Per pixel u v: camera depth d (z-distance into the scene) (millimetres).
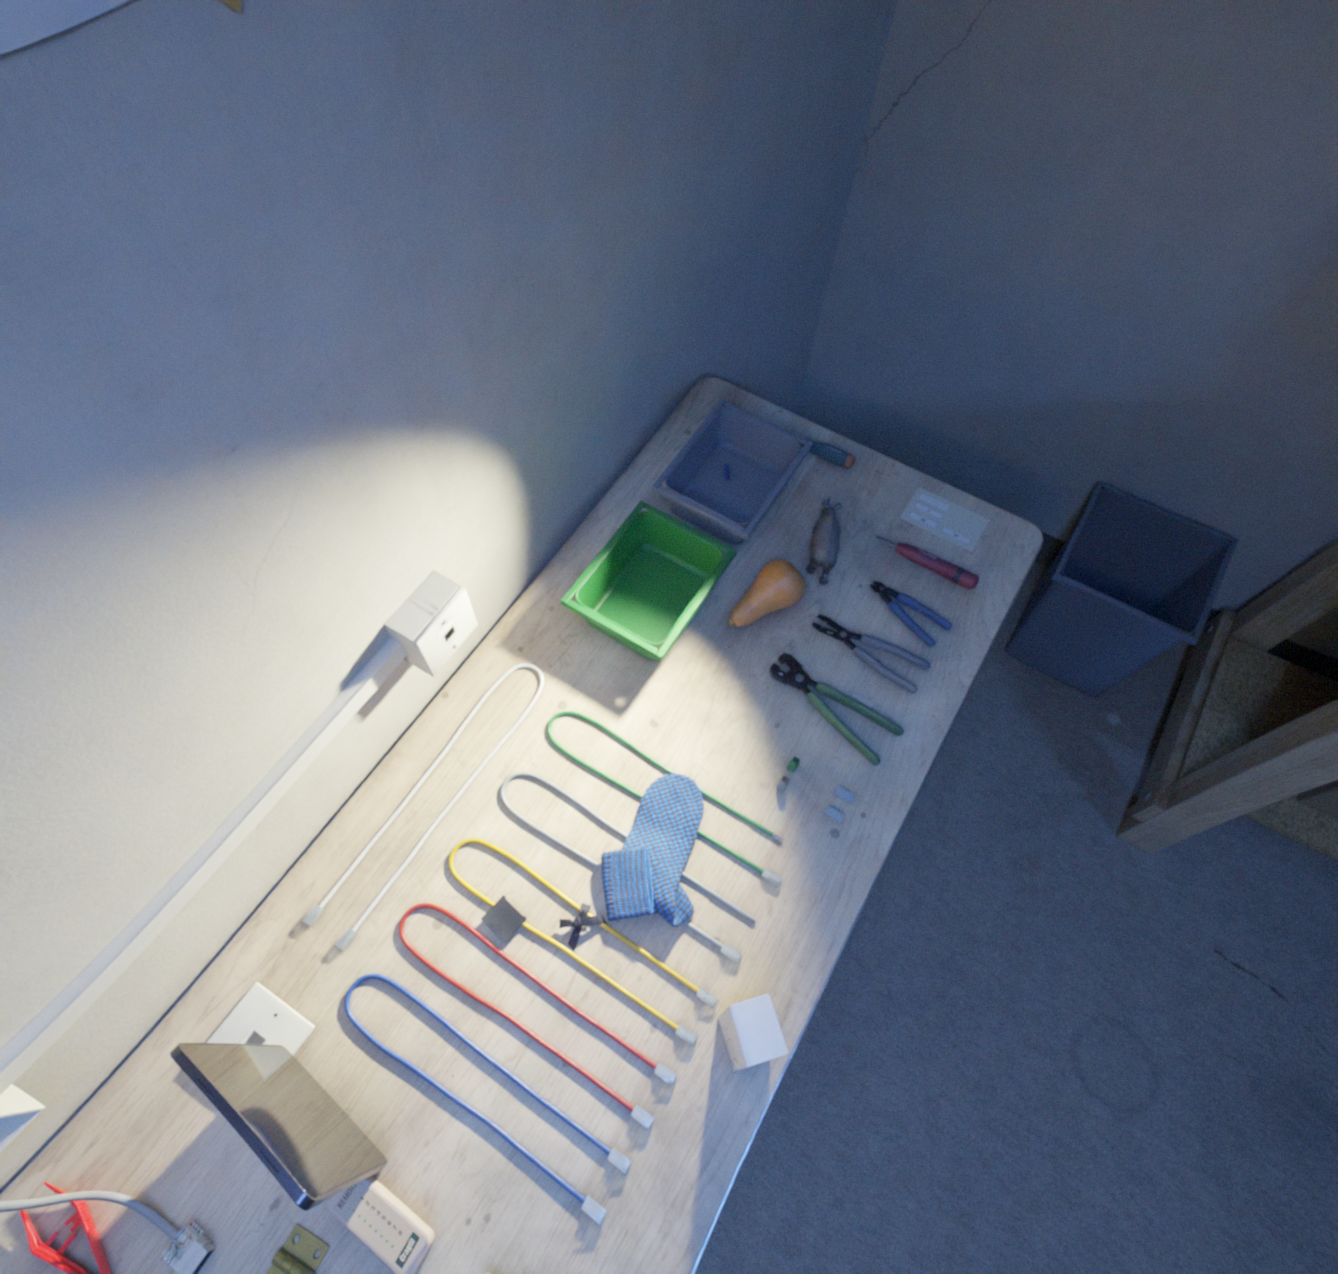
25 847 667
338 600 848
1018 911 1736
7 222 462
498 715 1117
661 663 1159
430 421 836
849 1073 1588
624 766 1087
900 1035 1621
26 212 466
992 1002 1653
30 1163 894
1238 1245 1516
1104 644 1795
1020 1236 1491
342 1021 940
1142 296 1531
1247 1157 1567
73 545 567
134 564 614
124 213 500
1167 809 1644
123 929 815
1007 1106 1573
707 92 1001
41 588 564
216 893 919
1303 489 1653
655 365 1251
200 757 783
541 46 724
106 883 762
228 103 522
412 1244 832
